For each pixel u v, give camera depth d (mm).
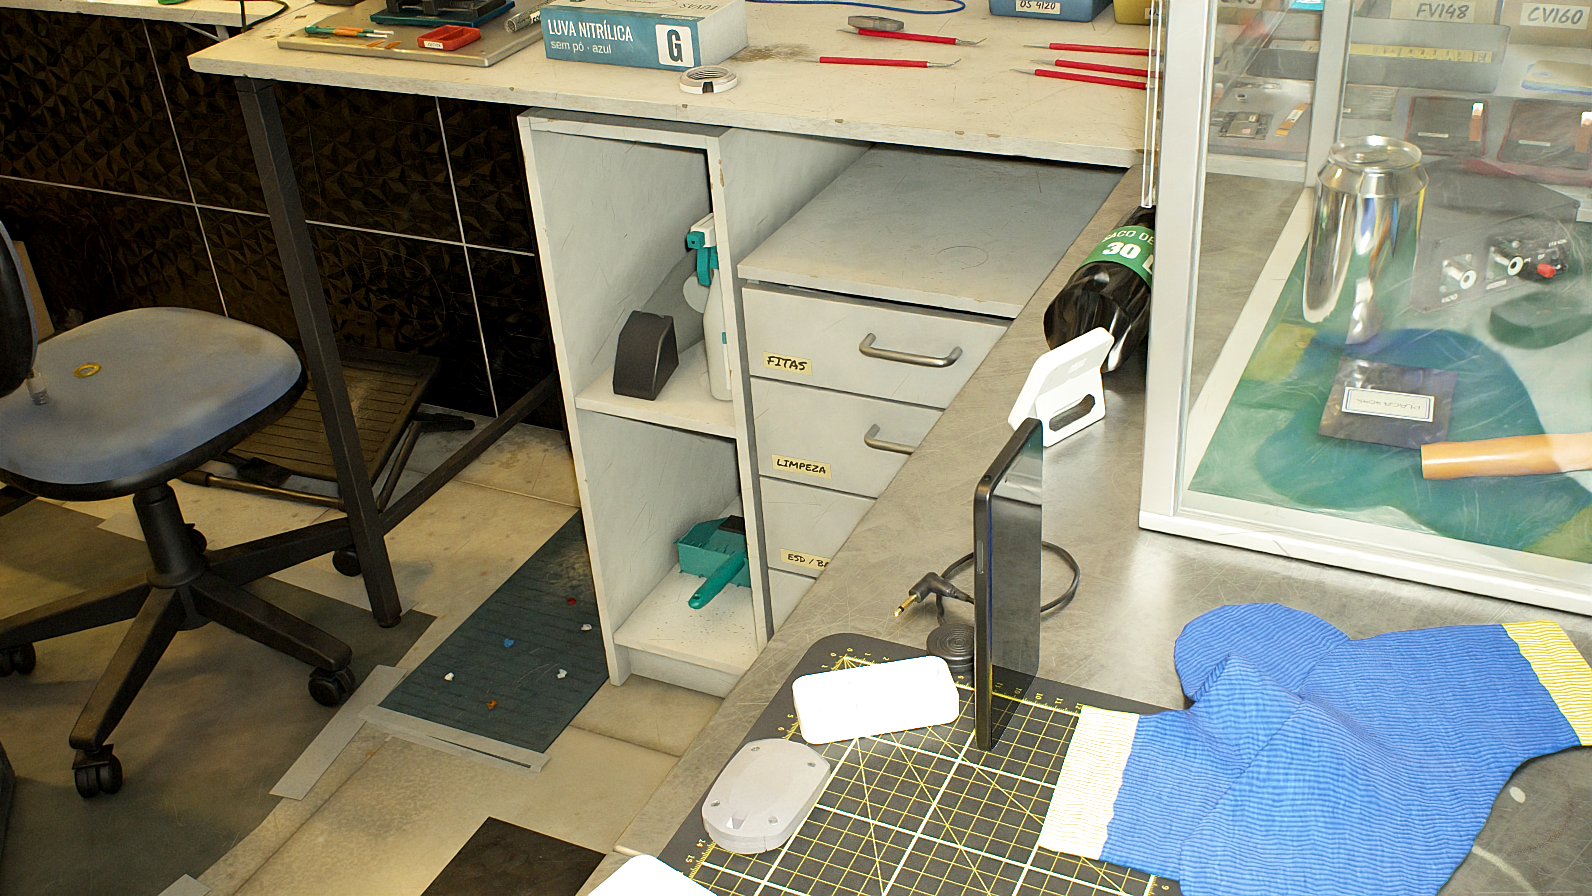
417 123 2505
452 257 2617
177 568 2136
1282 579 827
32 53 2818
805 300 1645
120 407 1926
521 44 1748
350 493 2142
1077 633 800
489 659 2181
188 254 2908
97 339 2093
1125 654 783
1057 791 696
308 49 1800
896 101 1522
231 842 1909
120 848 1913
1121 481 918
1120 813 682
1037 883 655
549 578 2337
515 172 2467
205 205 2822
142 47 2688
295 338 2748
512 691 2118
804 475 1767
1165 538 866
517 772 1985
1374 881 642
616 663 2094
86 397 1959
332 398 2059
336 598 2332
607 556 2022
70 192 2966
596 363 1915
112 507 2598
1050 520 888
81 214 2984
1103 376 1026
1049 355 926
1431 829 665
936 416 1646
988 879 659
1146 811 682
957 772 715
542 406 2701
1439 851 655
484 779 1978
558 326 1833
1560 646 761
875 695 748
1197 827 668
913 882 660
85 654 2255
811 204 1787
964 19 1740
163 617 2102
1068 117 1453
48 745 2087
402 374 2637
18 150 2971
